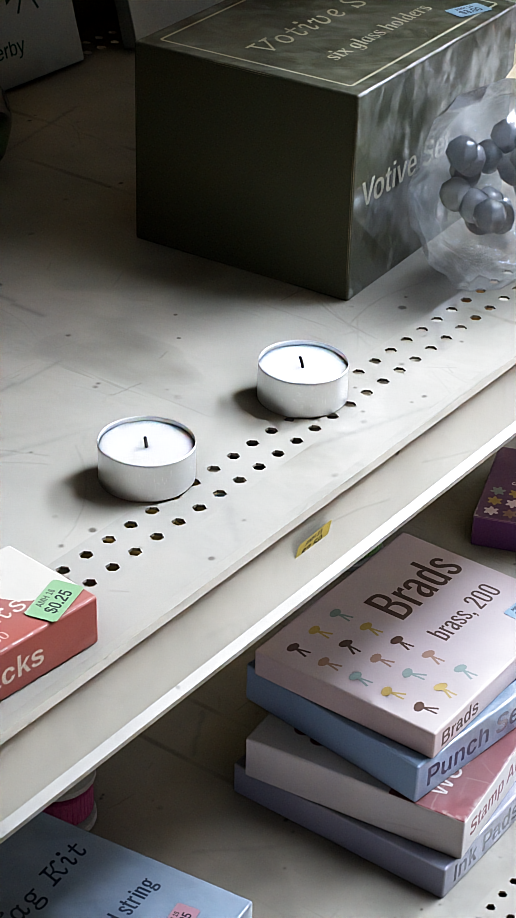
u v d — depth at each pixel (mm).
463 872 1059
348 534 756
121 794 1114
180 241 915
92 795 1085
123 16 1149
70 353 828
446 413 796
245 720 1174
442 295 884
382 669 1068
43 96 1089
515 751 1079
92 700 648
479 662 1076
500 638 1096
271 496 734
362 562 1316
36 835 933
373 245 881
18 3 1087
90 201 966
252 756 1087
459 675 1065
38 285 883
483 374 821
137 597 675
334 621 1106
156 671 673
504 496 1354
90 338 840
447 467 807
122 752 1146
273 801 1100
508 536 1333
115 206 961
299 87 838
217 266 905
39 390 799
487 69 930
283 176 864
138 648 663
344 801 1066
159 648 673
